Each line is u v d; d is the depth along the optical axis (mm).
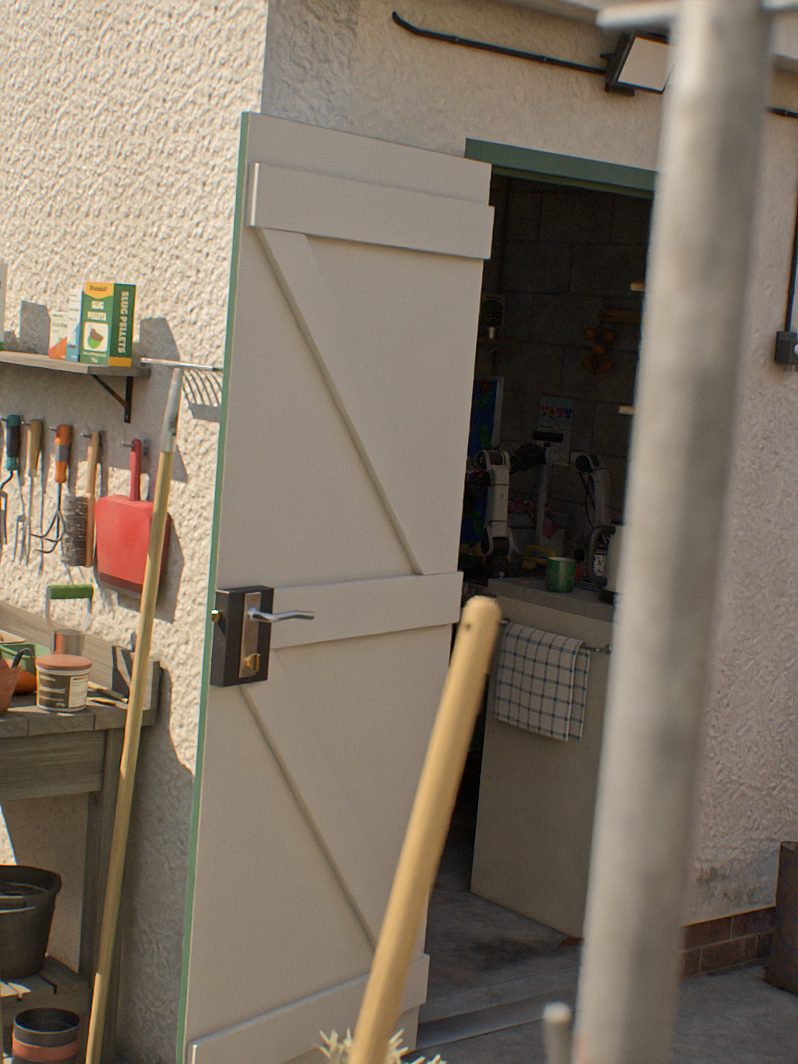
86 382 3934
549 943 4788
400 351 3585
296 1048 3581
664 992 783
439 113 3685
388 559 3647
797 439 4563
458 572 3815
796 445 4564
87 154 3922
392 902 1256
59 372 4028
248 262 3192
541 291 8022
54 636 3742
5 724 3478
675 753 766
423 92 3651
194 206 3591
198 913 3322
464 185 3683
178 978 3668
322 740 3552
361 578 3583
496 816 5092
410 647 3750
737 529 4464
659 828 769
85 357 3727
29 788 3578
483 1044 4073
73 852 4001
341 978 3712
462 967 4555
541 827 4950
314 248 3332
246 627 3261
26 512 4156
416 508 3664
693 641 762
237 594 3236
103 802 3683
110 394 3854
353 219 3374
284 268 3239
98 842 3701
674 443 751
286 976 3562
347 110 3539
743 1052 4145
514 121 3816
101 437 3877
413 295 3595
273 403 3298
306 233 3273
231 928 3404
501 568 5885
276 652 3402
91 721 3600
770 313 4428
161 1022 3721
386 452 3557
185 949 3325
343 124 3537
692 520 754
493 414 7236
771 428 4492
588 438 7804
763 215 4361
